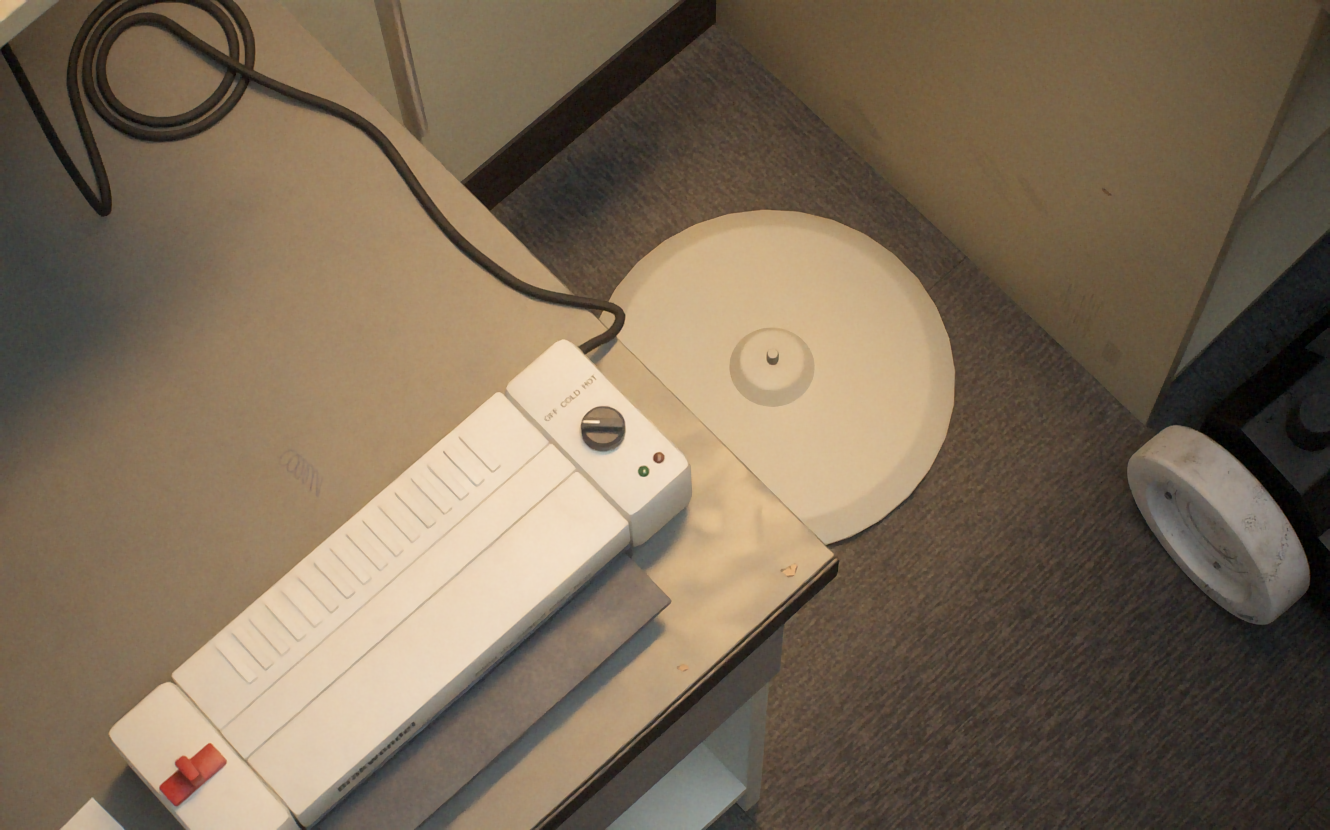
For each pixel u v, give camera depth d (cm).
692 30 280.2
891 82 257.7
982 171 255.5
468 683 164.2
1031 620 261.9
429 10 234.3
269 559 171.4
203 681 161.3
